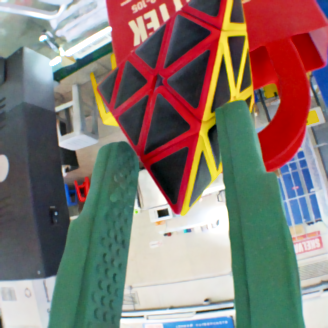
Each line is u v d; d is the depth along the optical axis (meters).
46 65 0.447
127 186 0.106
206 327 5.033
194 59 0.100
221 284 5.086
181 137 0.099
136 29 0.300
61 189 0.407
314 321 4.287
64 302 0.071
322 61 0.291
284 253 0.054
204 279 5.231
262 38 0.233
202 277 5.251
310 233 4.538
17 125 0.380
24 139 0.370
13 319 0.368
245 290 0.054
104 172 0.100
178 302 5.386
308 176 4.253
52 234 0.365
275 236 0.057
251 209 0.064
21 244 0.353
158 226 5.741
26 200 0.355
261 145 0.217
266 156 0.214
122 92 0.133
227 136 0.084
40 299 0.360
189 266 5.382
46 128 0.412
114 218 0.092
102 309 0.073
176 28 0.110
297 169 4.339
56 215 0.377
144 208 5.224
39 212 0.356
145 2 0.299
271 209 0.062
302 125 0.211
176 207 0.096
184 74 0.103
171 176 0.100
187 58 0.103
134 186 0.109
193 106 0.097
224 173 0.076
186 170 0.095
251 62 0.330
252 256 0.057
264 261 0.055
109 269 0.081
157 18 0.290
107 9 0.322
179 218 5.575
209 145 0.102
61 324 0.067
